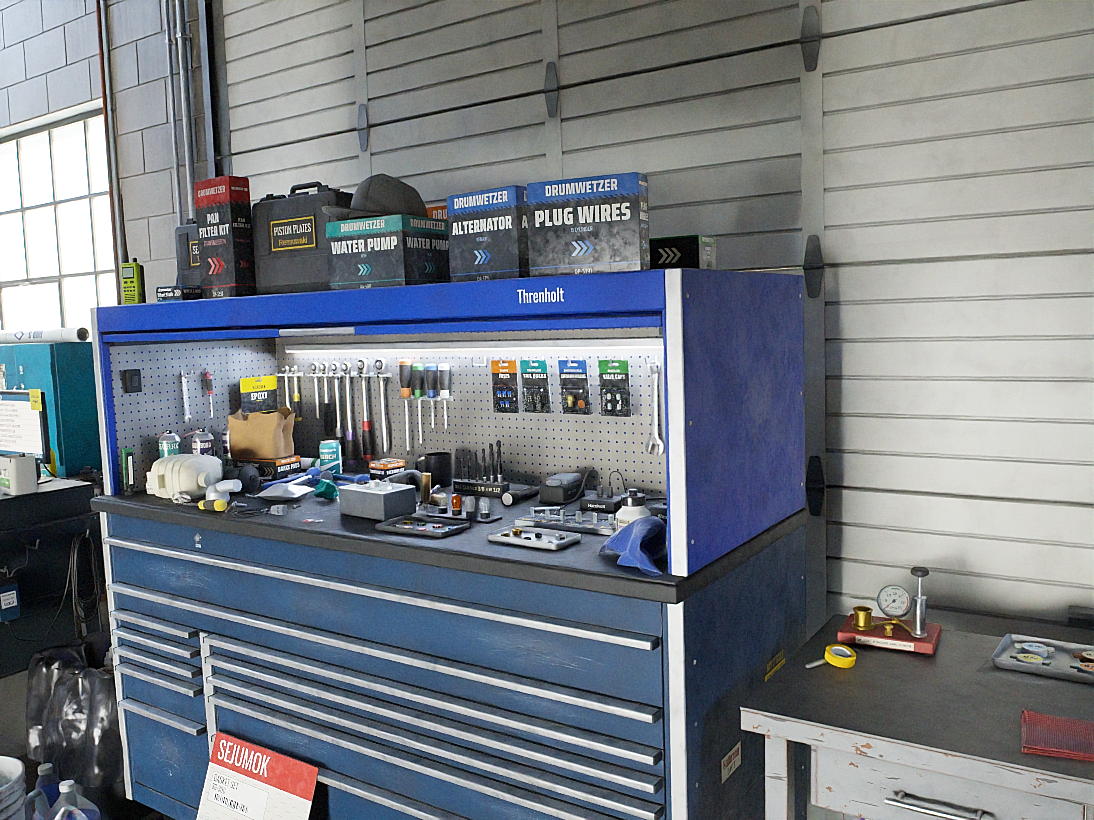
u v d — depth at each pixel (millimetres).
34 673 2980
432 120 3208
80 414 4353
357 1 3345
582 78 2860
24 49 4754
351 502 2281
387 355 2904
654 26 2708
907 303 2392
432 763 2046
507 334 2636
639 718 1703
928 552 2425
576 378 2466
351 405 3016
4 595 3029
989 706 1671
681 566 1672
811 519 2593
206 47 3796
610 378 2404
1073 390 2198
